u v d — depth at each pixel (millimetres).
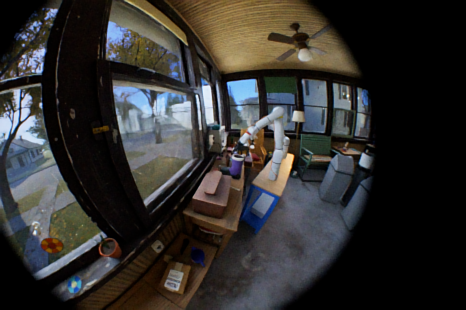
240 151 1386
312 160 999
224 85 2264
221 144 1217
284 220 713
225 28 665
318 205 530
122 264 210
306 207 657
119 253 237
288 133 1643
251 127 794
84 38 133
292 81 1219
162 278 285
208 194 492
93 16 109
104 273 142
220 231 479
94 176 244
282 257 330
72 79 158
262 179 802
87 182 223
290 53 523
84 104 206
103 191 264
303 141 1318
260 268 352
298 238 392
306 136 1259
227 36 808
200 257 452
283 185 619
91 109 227
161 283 252
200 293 294
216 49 1149
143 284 258
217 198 492
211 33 790
